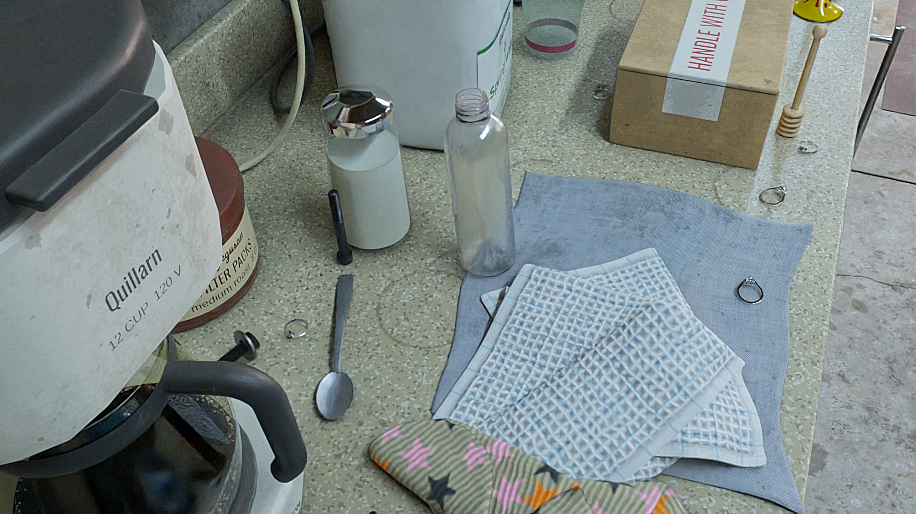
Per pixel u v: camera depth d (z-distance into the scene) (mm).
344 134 593
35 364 274
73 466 368
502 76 764
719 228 680
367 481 530
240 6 801
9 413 279
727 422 528
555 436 522
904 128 2214
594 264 657
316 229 698
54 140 252
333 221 637
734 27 741
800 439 541
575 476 514
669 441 515
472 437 514
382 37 687
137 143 288
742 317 613
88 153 251
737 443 525
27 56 272
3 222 244
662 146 748
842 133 766
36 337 270
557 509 488
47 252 262
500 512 488
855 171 2104
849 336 1727
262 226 702
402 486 526
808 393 566
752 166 730
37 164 247
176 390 390
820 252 659
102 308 293
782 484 516
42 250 260
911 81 2361
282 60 886
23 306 261
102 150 254
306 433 556
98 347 296
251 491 480
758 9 763
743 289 633
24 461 360
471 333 611
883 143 2172
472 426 544
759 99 683
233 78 818
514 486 493
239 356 589
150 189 300
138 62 284
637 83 712
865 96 2322
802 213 692
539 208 705
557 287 611
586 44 888
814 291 631
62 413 292
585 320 589
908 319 1754
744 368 580
